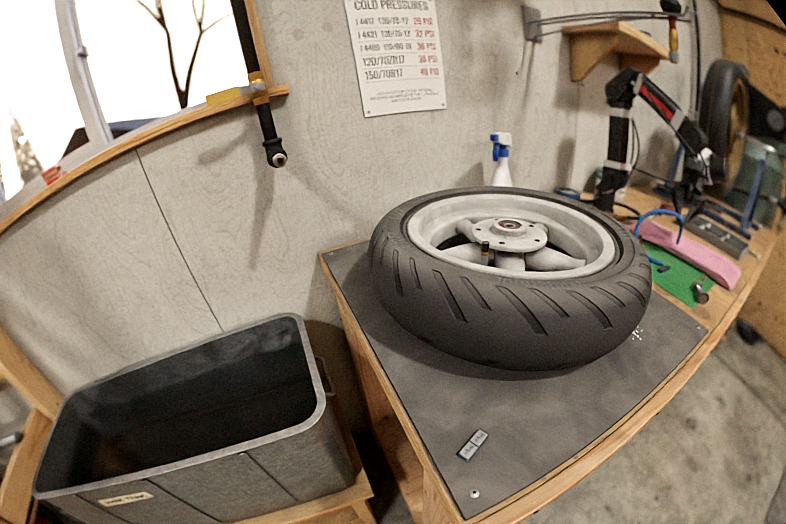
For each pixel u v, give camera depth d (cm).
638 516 71.5
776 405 65.9
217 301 70.3
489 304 28.5
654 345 31.5
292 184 59.8
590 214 41.4
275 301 75.9
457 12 43.1
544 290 26.8
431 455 28.3
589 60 48.8
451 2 41.3
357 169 62.1
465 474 26.0
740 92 31.2
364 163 61.7
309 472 57.4
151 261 58.3
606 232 36.1
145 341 69.1
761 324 97.4
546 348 27.7
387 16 41.6
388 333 43.5
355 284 55.4
